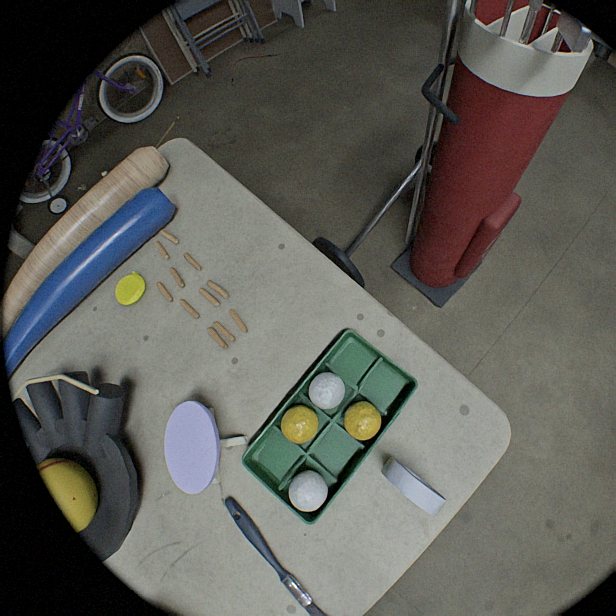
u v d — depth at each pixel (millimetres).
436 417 378
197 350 413
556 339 1145
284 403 389
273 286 439
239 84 1659
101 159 1531
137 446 375
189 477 312
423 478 357
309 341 413
